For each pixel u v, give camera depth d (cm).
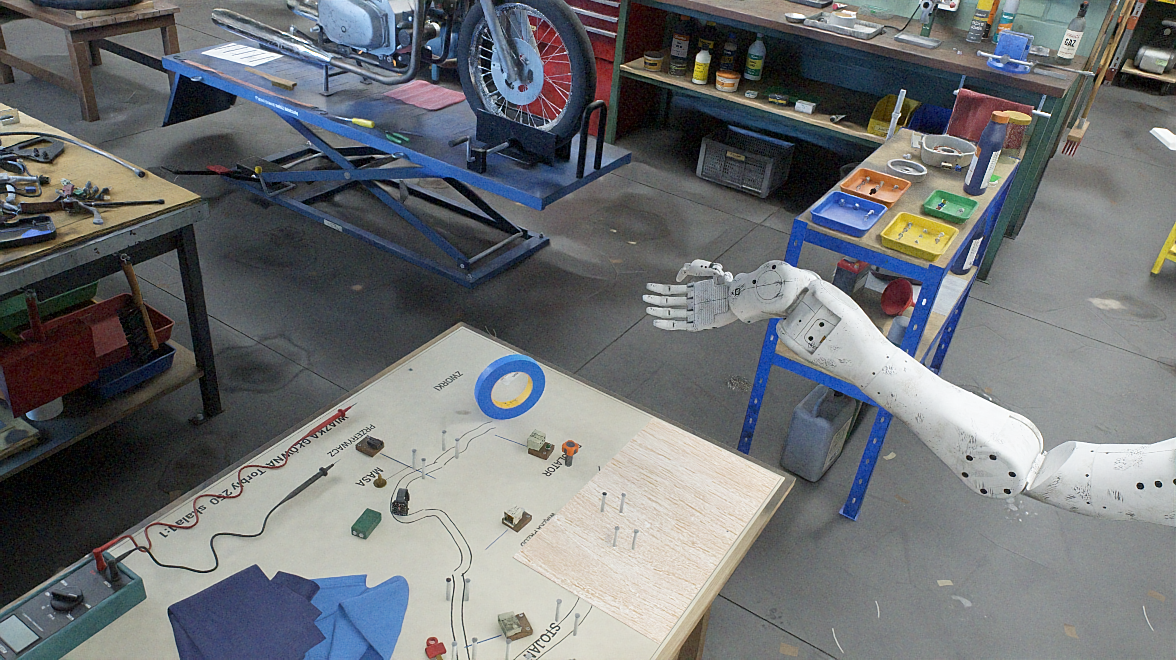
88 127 454.7
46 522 235.2
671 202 443.6
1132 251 445.3
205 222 381.5
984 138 253.4
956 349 351.1
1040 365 346.8
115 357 253.8
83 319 267.1
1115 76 737.5
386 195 372.4
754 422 270.1
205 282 341.4
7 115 267.1
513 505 139.5
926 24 395.9
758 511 148.2
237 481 142.9
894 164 272.1
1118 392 335.8
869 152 472.8
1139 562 260.5
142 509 242.1
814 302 125.1
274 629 119.2
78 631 114.4
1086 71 374.3
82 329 221.7
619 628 125.7
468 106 381.4
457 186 397.6
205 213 241.6
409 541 135.7
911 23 423.5
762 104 427.5
